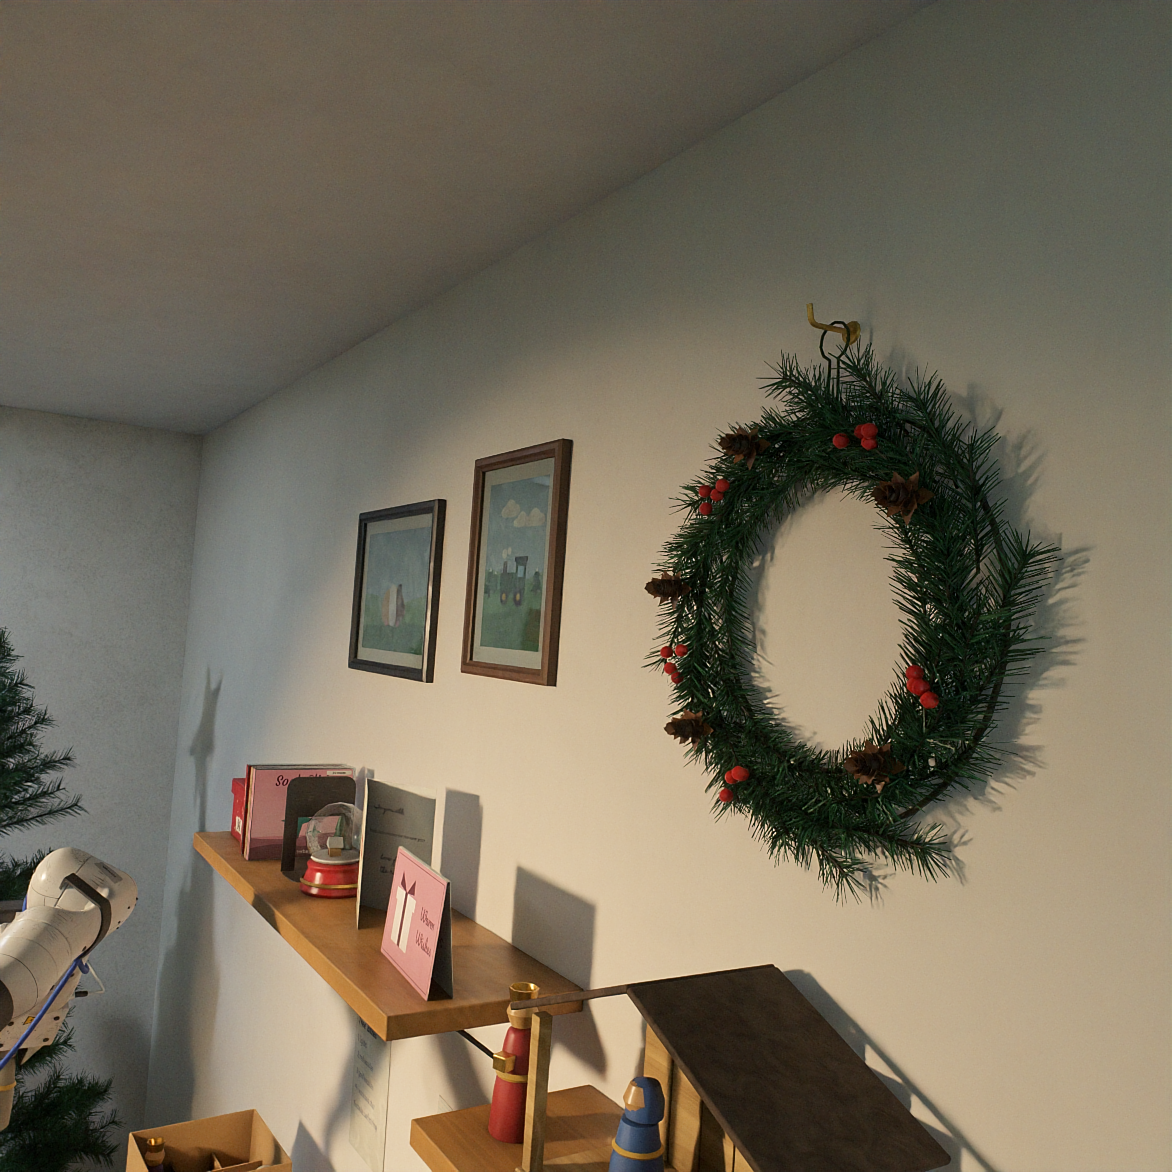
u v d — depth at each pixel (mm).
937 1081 653
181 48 855
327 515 1800
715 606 878
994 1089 618
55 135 1031
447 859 1280
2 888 1993
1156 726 555
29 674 2545
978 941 636
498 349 1278
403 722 1435
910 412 716
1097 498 594
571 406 1113
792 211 837
